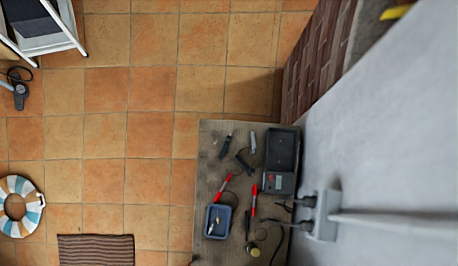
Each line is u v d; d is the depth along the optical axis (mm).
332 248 620
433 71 339
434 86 334
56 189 1719
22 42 1368
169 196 1672
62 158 1663
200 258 992
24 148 1666
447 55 325
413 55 374
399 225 343
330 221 595
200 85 1484
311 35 999
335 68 778
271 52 1400
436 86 332
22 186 1685
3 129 1644
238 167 901
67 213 1754
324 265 659
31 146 1658
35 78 1545
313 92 954
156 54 1457
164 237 1737
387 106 417
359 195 502
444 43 332
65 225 1776
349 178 543
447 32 332
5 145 1671
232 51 1417
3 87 1576
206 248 980
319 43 915
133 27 1428
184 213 1689
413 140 358
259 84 1453
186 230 1714
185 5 1378
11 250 1864
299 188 890
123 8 1408
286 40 1377
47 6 1121
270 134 853
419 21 377
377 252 434
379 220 393
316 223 609
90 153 1642
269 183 856
